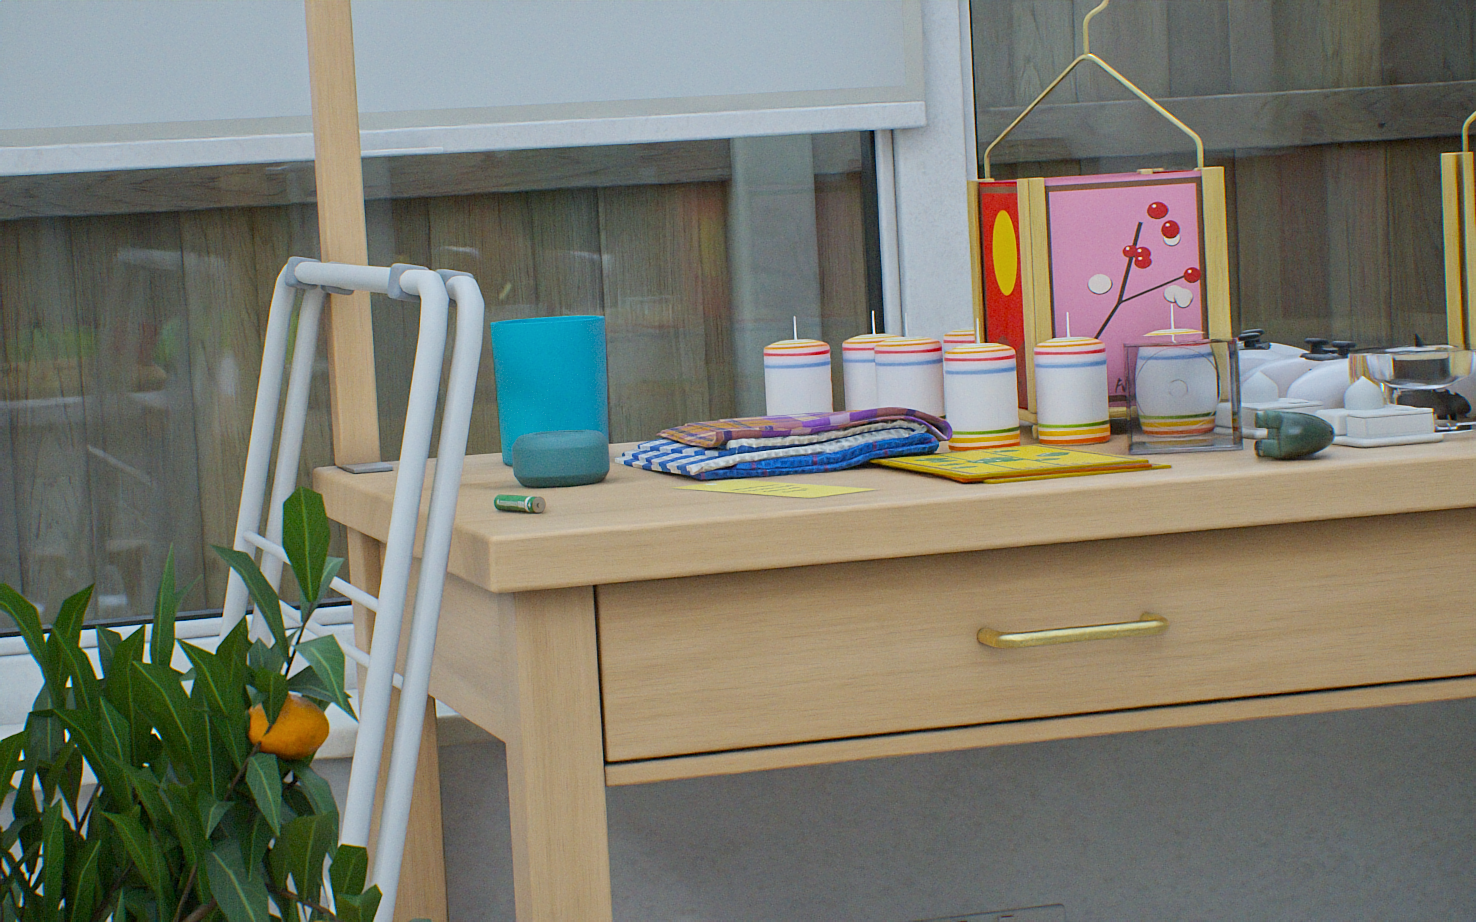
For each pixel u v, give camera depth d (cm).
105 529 412.9
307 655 134.4
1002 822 285.4
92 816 156.8
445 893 263.4
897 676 219.5
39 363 410.2
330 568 137.5
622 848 276.5
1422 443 234.9
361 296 261.5
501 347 255.6
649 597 214.6
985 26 440.3
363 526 246.9
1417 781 295.7
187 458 415.1
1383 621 228.7
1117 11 445.2
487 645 226.9
